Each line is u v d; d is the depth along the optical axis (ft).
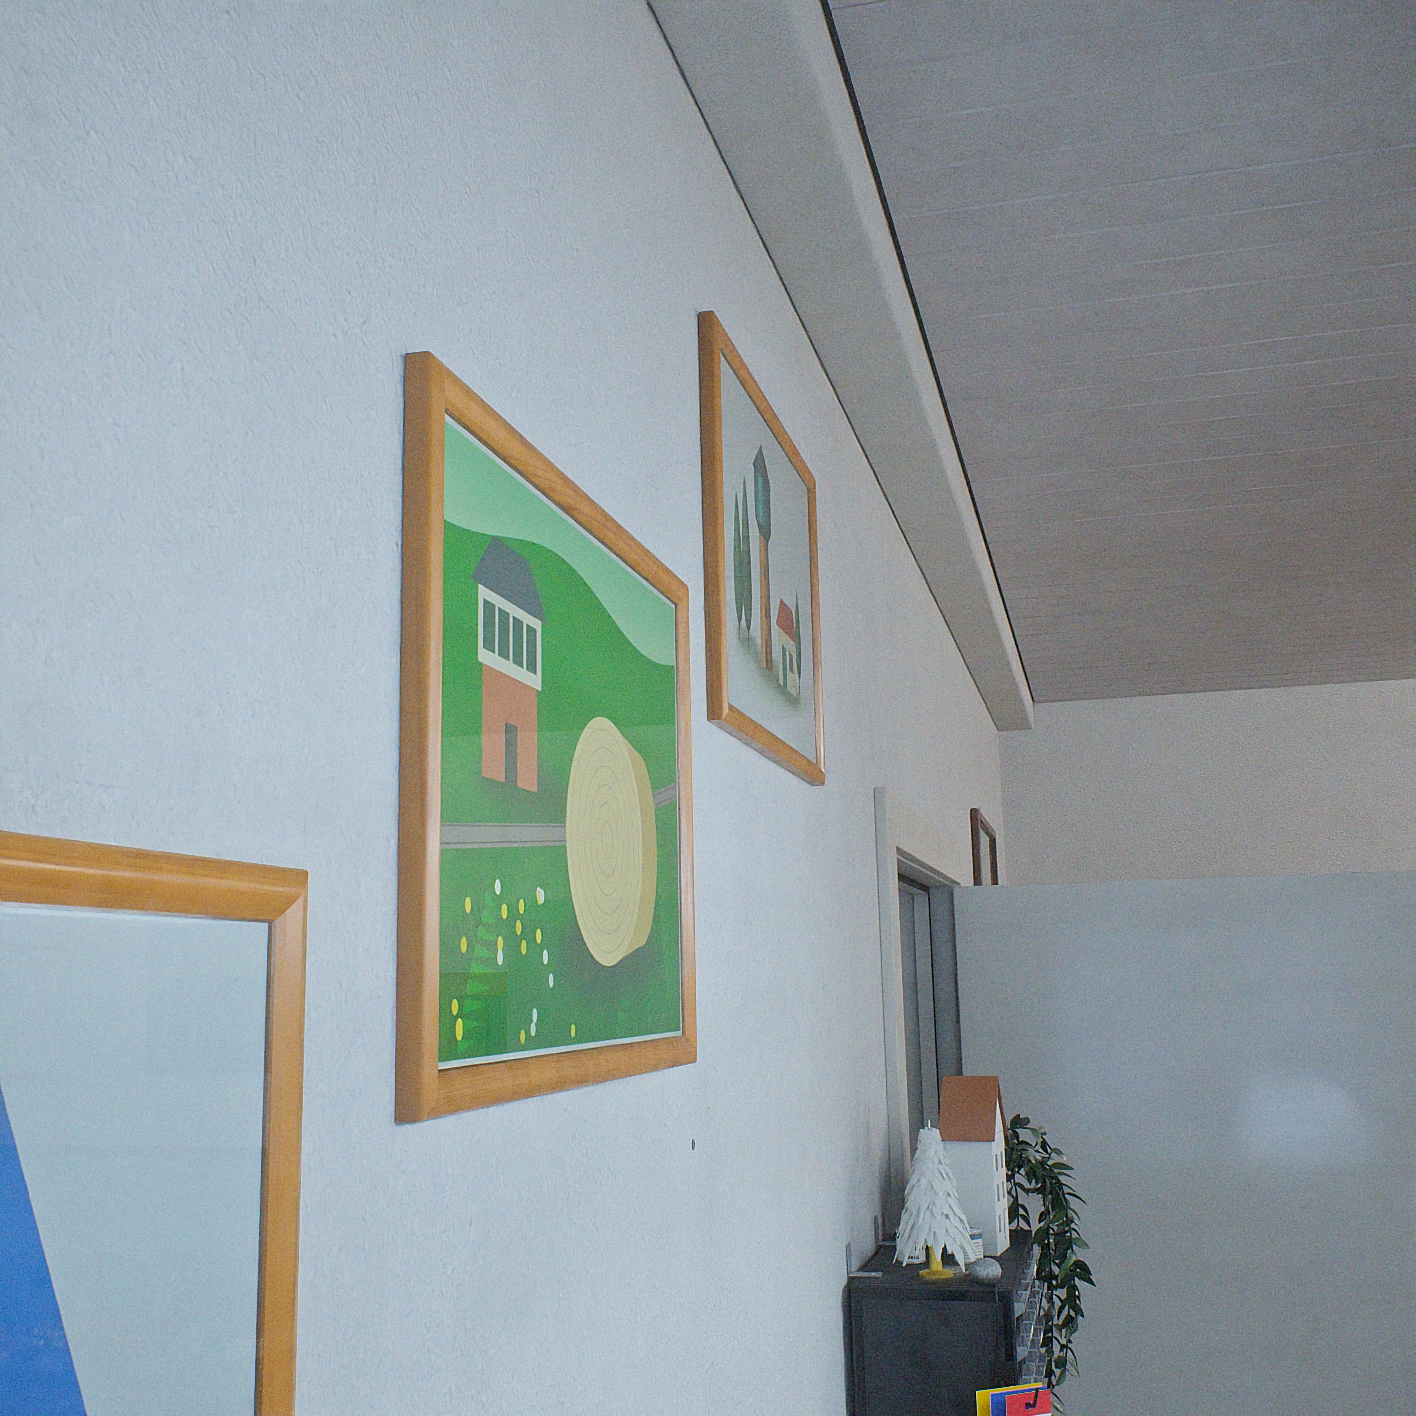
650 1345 3.074
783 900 4.613
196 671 1.678
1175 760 14.532
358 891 2.006
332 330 2.040
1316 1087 8.828
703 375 4.010
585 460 3.047
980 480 8.191
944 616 10.173
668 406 3.695
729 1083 3.832
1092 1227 8.960
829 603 5.790
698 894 3.664
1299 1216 8.736
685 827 3.437
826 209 4.760
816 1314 4.679
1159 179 5.138
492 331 2.604
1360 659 13.166
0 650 1.379
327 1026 1.904
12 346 1.422
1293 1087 8.854
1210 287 5.950
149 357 1.632
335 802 1.962
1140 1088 9.029
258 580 1.816
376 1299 1.980
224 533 1.751
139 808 1.562
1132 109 4.707
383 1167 2.022
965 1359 4.950
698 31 3.855
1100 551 9.611
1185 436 7.588
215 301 1.765
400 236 2.269
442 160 2.442
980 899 9.403
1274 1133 8.835
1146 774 14.576
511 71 2.781
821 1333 4.733
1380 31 4.345
